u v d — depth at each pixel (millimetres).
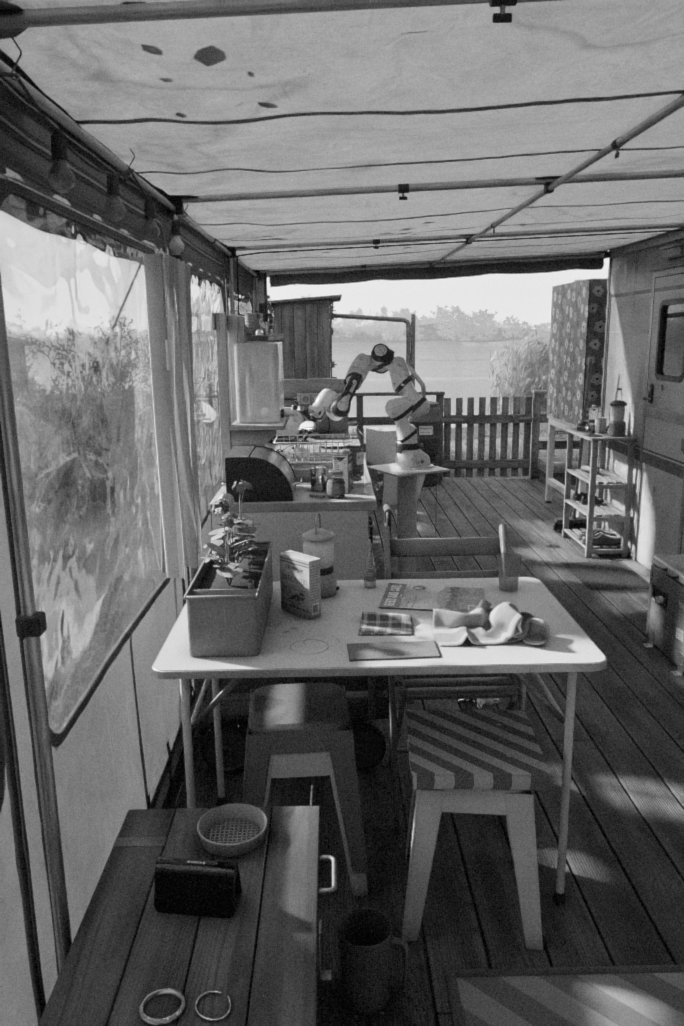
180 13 1108
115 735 1955
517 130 1828
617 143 1968
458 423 8051
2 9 1102
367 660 1893
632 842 2358
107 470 9373
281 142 1803
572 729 1999
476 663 1869
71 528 7743
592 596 4545
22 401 7914
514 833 1919
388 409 4288
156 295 2287
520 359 20172
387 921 1807
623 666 3594
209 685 2661
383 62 1357
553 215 3343
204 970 1336
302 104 1542
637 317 5130
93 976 1327
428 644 1976
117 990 1303
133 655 2169
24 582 1286
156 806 2369
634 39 1321
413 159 2081
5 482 1302
